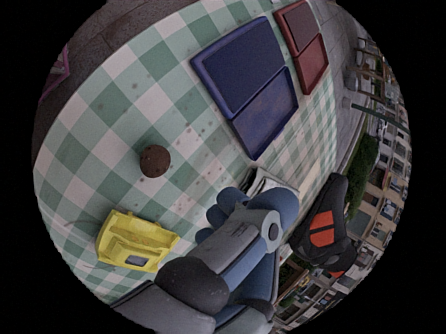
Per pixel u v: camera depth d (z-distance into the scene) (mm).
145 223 155
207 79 140
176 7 658
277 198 60
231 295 58
